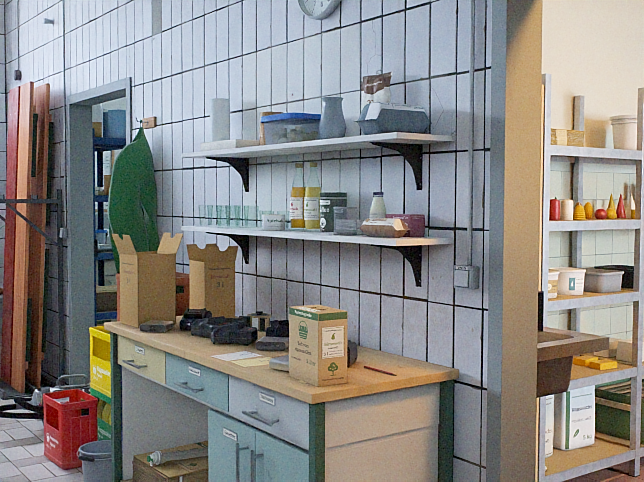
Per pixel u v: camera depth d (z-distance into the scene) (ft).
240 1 12.213
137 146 14.631
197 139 13.461
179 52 13.920
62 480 13.183
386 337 9.633
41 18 20.149
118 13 16.087
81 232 18.793
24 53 21.409
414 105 8.710
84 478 12.791
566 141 12.555
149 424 11.979
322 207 9.859
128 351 11.334
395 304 9.483
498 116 8.070
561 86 14.051
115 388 11.698
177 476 10.929
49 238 18.874
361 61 9.880
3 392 18.399
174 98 14.125
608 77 14.812
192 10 13.499
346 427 7.888
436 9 8.799
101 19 16.847
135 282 11.214
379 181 9.660
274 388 7.977
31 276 19.620
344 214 9.420
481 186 8.334
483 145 8.305
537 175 8.314
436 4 8.796
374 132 8.540
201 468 11.142
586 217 13.656
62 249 19.046
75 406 13.713
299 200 10.449
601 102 14.722
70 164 18.577
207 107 13.143
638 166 13.213
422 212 9.067
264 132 10.862
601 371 12.989
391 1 9.397
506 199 8.058
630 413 13.454
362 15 9.839
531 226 8.294
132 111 15.644
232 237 12.063
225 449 9.106
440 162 8.812
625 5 15.021
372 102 9.269
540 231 11.778
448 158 8.712
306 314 7.883
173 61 14.120
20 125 19.246
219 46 12.765
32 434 15.749
